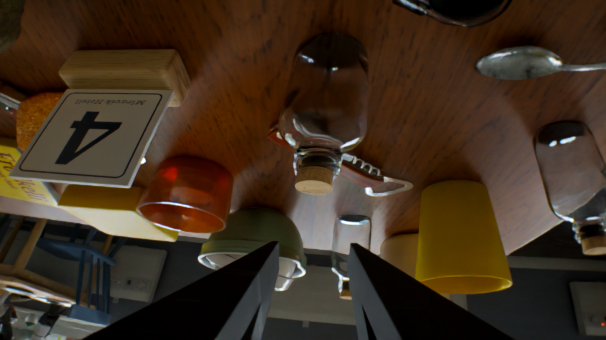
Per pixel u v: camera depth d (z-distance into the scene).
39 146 0.199
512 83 0.220
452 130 0.269
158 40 0.218
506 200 0.357
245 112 0.274
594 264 2.524
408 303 0.063
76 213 0.428
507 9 0.176
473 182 0.326
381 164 0.320
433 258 0.291
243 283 0.070
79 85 0.224
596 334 2.167
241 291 0.067
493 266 0.273
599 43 0.185
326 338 2.270
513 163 0.298
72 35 0.219
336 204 0.400
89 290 1.828
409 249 0.432
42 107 0.264
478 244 0.284
